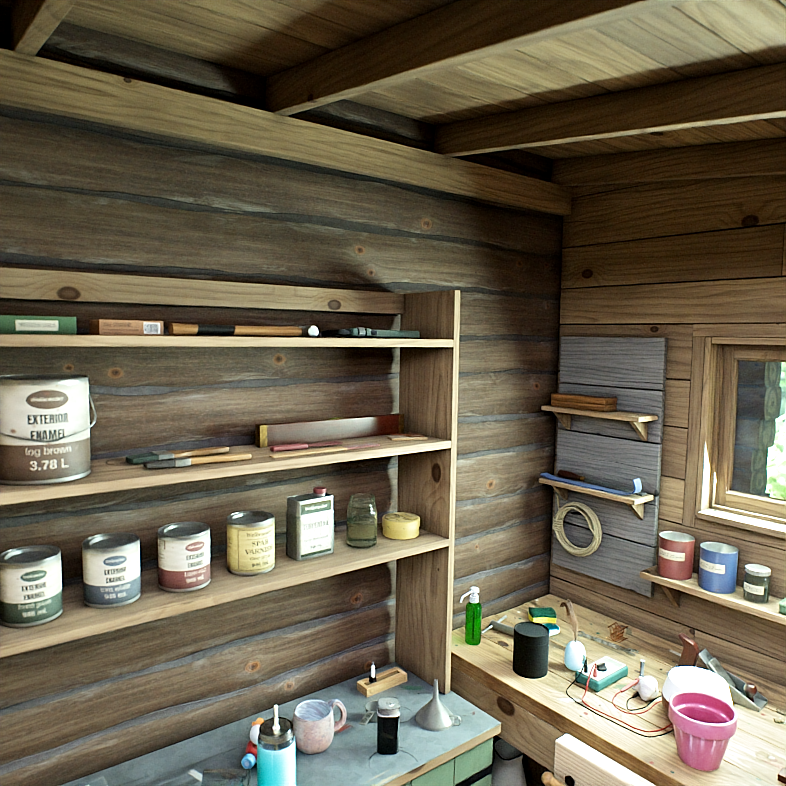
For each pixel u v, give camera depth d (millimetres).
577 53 1222
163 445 1495
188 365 1508
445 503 1736
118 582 1255
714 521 1881
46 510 1347
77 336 1125
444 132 1874
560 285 2338
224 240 1539
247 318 1596
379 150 1748
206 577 1374
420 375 1798
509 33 949
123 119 1339
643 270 2064
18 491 1087
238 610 1639
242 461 1383
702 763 1391
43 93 1243
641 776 1435
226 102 1473
